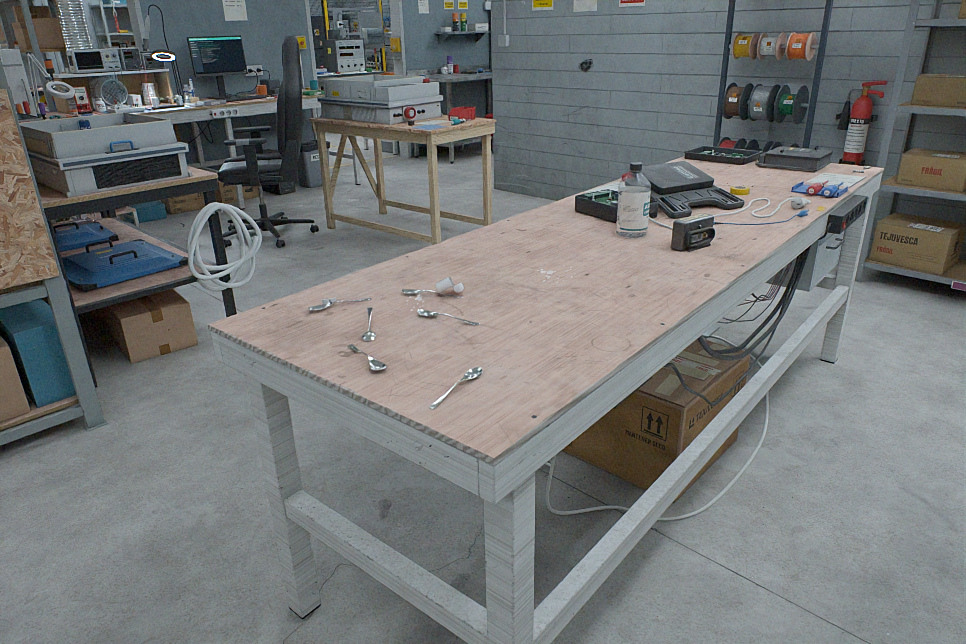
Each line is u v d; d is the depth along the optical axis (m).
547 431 1.019
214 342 1.374
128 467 2.305
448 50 7.688
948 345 3.007
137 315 2.987
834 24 3.833
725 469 2.216
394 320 1.360
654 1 4.538
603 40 4.895
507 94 5.681
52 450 2.411
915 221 3.629
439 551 1.901
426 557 1.880
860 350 2.983
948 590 1.724
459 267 1.650
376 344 1.258
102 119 3.106
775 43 3.872
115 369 2.987
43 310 2.529
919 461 2.229
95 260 3.112
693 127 4.614
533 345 1.238
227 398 2.726
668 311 1.368
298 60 4.357
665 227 1.929
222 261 3.091
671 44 4.546
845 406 2.556
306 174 6.282
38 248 2.244
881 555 1.843
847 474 2.175
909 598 1.704
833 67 3.903
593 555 1.384
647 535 1.939
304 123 6.636
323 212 5.482
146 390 2.803
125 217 5.447
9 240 2.179
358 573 1.831
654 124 4.813
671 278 1.544
